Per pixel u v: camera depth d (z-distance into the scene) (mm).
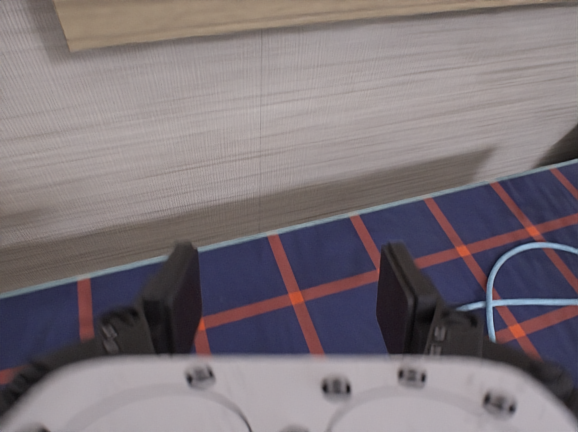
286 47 444
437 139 647
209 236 654
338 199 686
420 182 724
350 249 396
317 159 596
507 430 64
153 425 65
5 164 444
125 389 74
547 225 429
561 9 520
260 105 492
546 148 770
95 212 540
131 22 320
